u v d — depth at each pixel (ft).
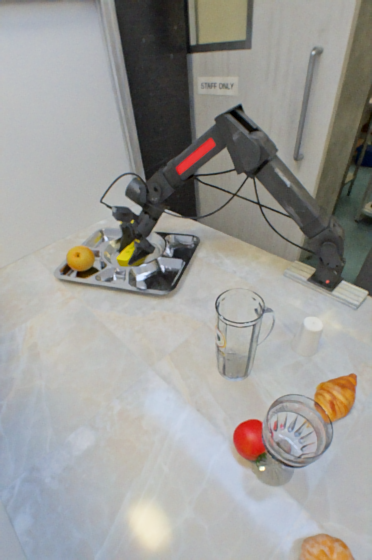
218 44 2.905
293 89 2.670
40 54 2.051
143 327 2.007
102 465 1.357
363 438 1.360
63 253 2.822
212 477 1.291
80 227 3.150
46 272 2.599
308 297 2.115
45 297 2.331
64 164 2.665
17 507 1.233
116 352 1.862
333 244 1.775
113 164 3.043
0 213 2.469
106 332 1.997
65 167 2.687
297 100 2.708
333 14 2.072
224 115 1.509
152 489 1.269
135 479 1.304
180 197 4.243
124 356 1.834
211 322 1.998
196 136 3.955
